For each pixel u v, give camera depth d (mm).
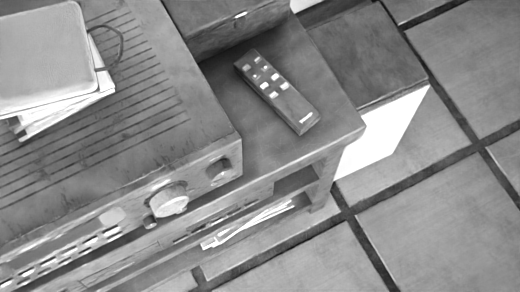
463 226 1441
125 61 906
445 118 1541
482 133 1527
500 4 1665
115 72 900
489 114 1546
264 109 1046
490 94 1566
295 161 1014
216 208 1020
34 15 845
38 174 842
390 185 1478
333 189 1474
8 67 815
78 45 829
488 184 1479
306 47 1091
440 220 1445
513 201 1467
